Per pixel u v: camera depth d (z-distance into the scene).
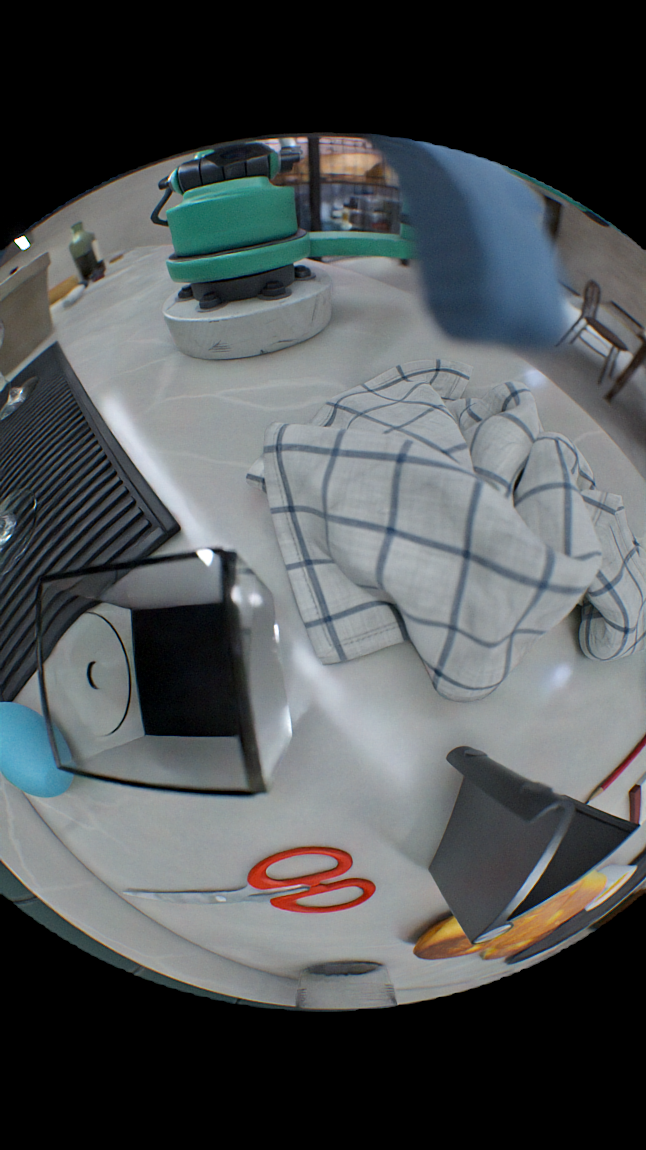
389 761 0.145
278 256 0.137
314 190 0.746
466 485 0.107
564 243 1.257
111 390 0.214
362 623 0.160
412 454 0.121
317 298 0.184
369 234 0.159
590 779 0.131
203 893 0.112
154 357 0.223
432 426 0.143
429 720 0.150
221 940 0.093
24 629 0.153
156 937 0.068
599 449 0.197
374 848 0.130
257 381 0.207
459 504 0.109
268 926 0.105
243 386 0.206
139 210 0.368
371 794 0.140
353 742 0.148
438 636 0.127
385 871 0.124
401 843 0.130
